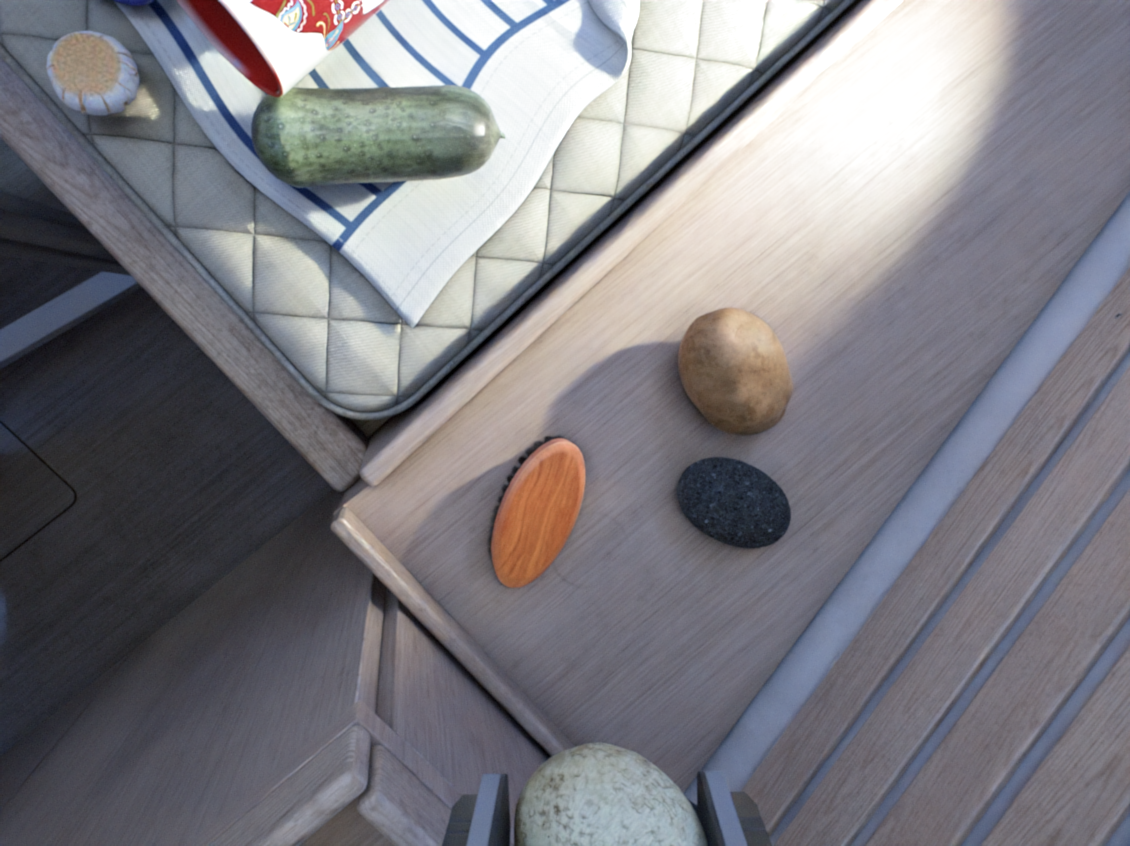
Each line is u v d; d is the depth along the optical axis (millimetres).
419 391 515
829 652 579
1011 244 595
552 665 567
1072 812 369
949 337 597
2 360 959
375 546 499
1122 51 589
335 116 407
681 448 562
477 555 540
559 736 557
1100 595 424
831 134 548
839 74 542
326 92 414
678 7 499
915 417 602
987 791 409
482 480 532
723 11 506
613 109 502
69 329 1092
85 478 1128
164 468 1150
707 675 598
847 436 591
